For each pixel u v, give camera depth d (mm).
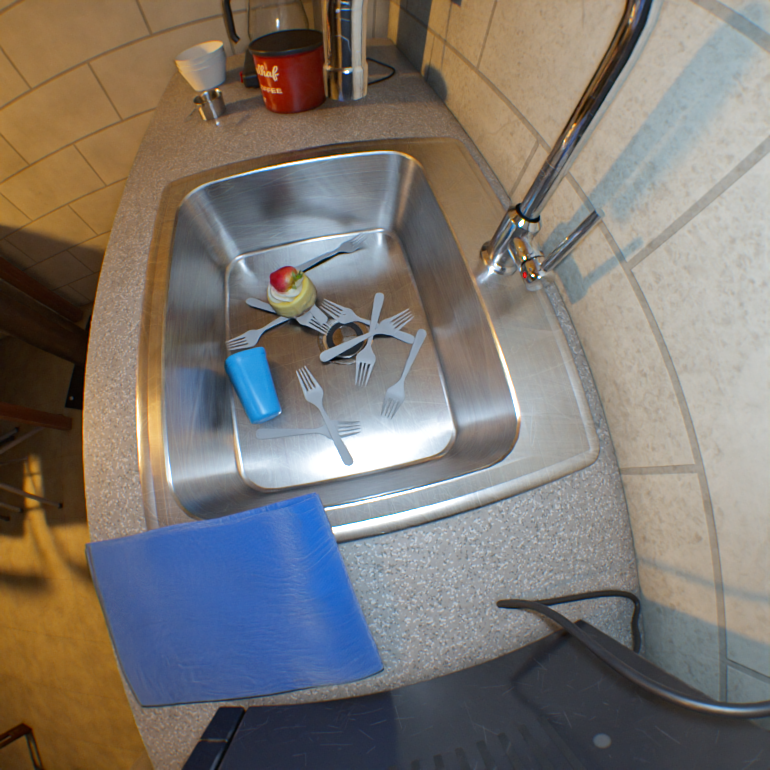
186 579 230
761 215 104
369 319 509
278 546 244
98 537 241
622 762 74
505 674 186
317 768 122
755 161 95
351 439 453
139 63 487
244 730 158
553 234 327
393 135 423
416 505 268
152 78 540
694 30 88
